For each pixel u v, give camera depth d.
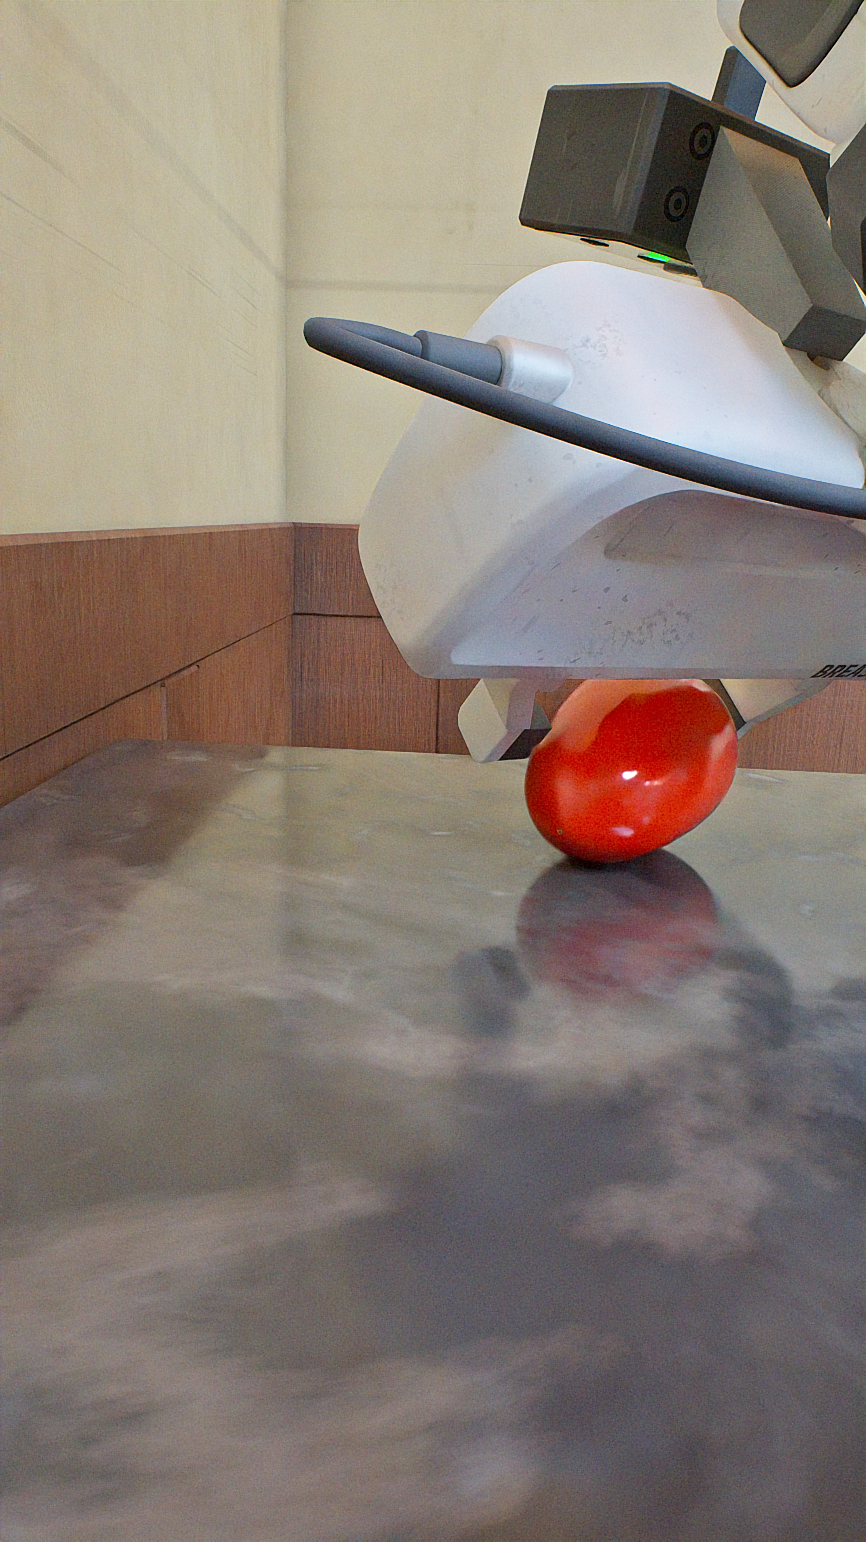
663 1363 0.117
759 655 0.257
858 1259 0.135
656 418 0.169
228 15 0.563
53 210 0.359
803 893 0.268
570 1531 0.097
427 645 0.202
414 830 0.309
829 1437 0.108
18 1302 0.123
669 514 0.199
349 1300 0.125
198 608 0.533
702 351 0.187
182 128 0.494
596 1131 0.161
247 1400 0.110
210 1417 0.108
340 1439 0.106
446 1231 0.137
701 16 0.689
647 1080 0.176
